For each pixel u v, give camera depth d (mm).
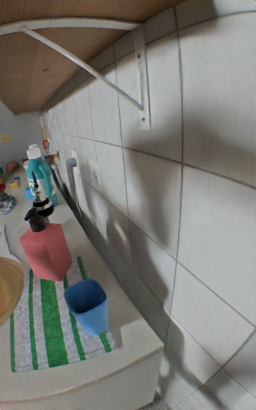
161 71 193
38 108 1285
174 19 143
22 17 116
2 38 147
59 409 256
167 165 241
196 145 189
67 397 234
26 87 477
